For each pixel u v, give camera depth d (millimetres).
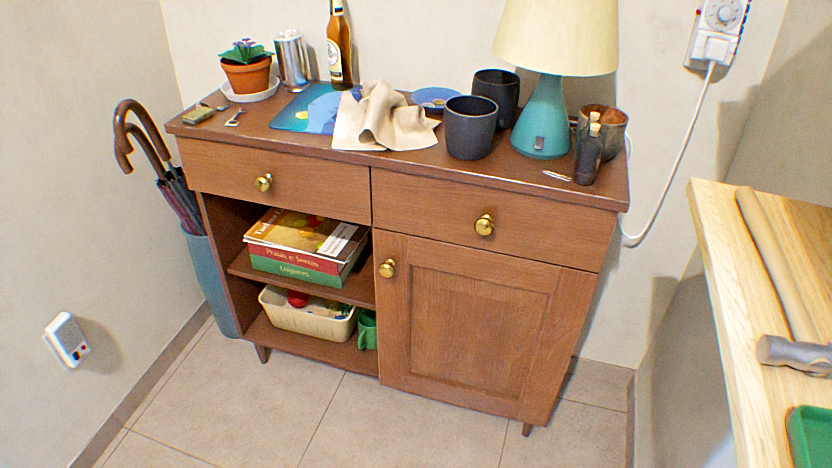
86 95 1005
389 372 1243
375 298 1119
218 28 1142
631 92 957
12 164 867
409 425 1342
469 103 865
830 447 305
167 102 1256
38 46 861
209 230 1153
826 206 581
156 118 1231
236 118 975
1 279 887
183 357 1496
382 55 1070
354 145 879
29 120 883
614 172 838
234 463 1236
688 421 918
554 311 962
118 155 993
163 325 1419
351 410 1375
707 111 929
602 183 808
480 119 794
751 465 304
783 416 332
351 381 1451
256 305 1428
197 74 1240
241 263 1259
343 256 1138
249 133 924
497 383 1147
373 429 1330
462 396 1215
